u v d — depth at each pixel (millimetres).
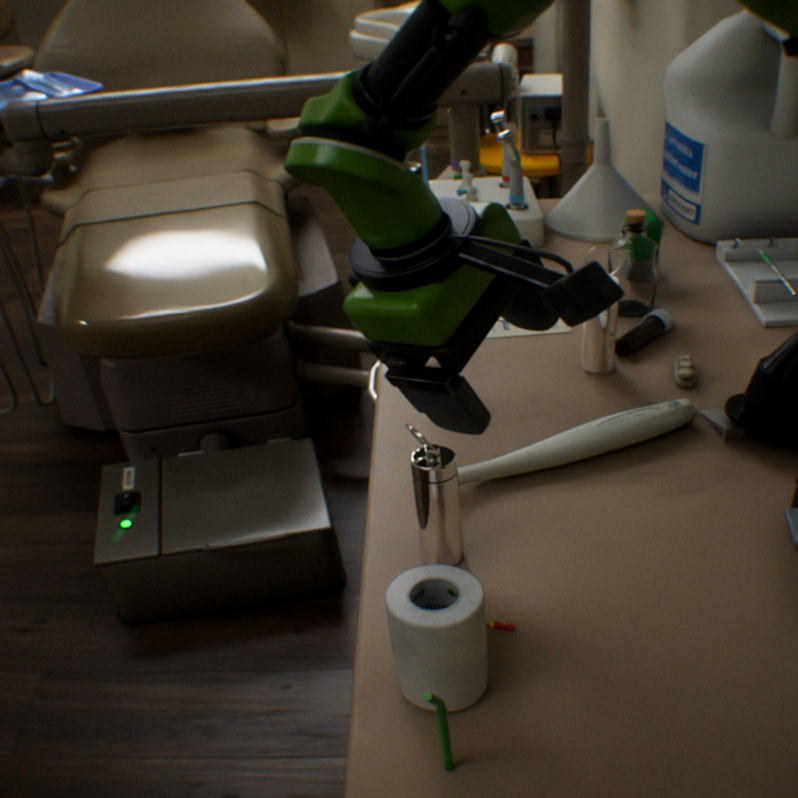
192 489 1671
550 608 518
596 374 726
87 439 2124
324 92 1480
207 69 2409
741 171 862
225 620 1617
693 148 878
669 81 901
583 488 607
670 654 484
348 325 2132
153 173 2199
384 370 748
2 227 1949
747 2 278
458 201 491
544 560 551
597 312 422
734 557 543
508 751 438
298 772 1342
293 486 1664
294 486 1664
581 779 422
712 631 495
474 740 445
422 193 457
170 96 1472
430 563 550
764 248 865
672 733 441
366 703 468
